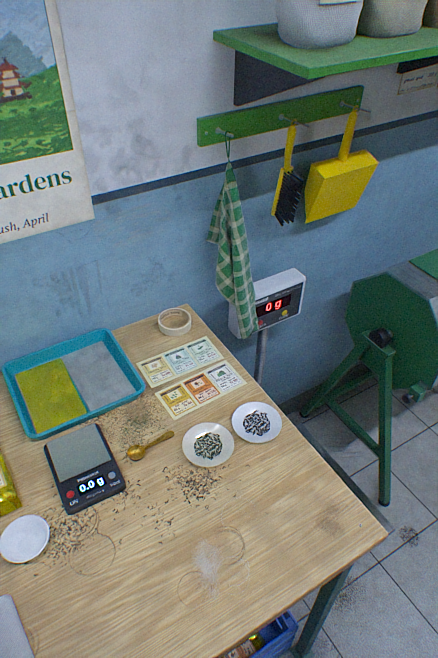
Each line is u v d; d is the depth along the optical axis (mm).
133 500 934
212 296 1419
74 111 908
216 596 811
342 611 1560
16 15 775
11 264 1028
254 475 977
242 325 1344
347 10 826
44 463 991
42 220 1002
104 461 962
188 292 1357
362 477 1913
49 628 773
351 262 1692
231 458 1005
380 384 1590
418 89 1353
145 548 867
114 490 927
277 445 1029
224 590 818
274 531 893
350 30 853
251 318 1372
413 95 1361
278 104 1121
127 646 756
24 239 1010
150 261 1220
